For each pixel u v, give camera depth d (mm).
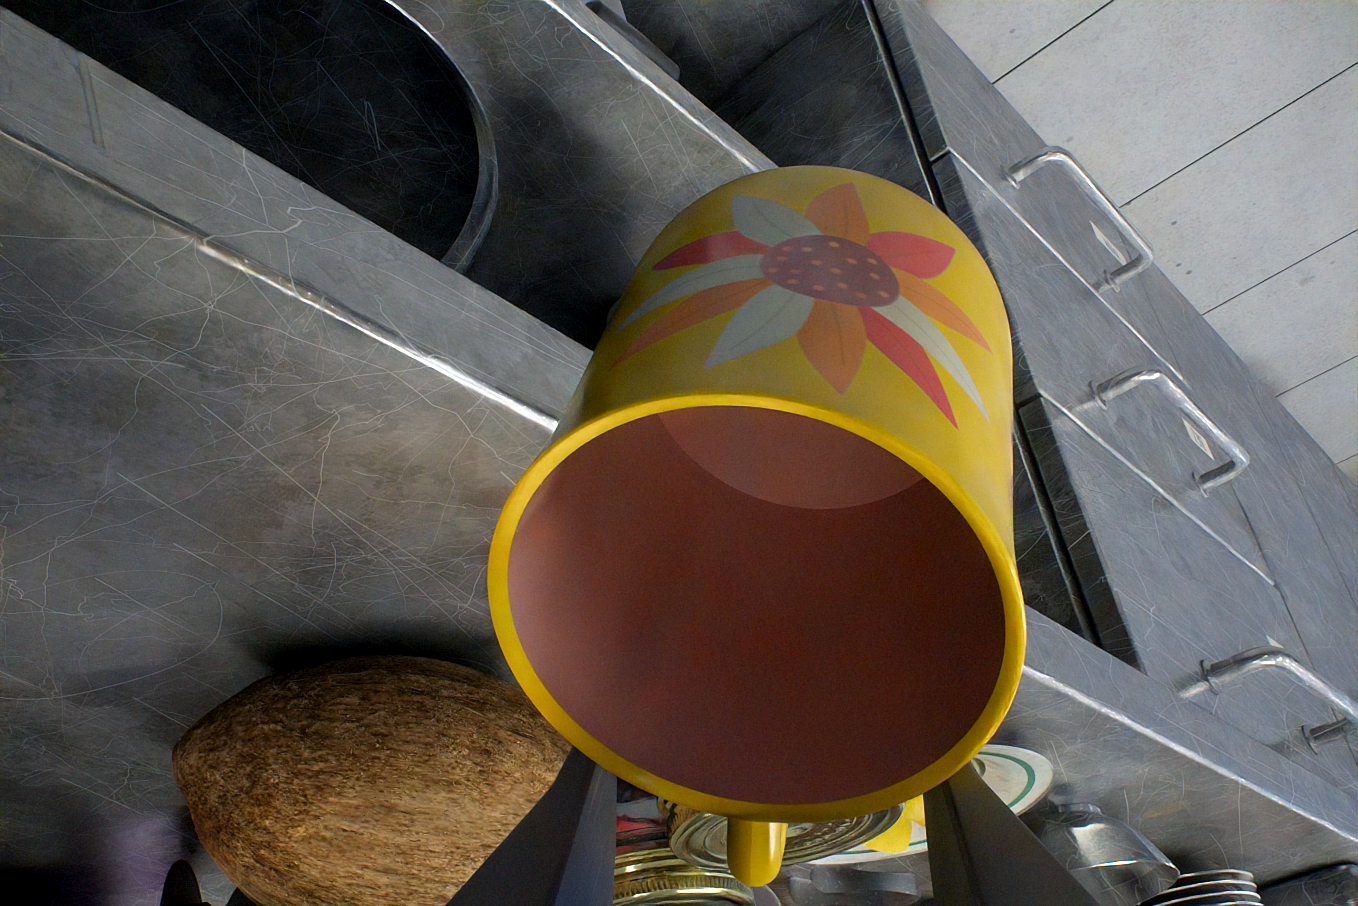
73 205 287
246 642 453
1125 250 1412
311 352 337
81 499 374
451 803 418
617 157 798
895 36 1095
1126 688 660
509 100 751
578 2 729
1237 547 1143
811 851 505
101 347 324
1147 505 967
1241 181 1671
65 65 294
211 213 308
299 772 416
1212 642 928
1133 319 1264
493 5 699
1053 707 611
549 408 379
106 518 383
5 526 379
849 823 486
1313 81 1547
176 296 314
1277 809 799
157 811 559
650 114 775
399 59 713
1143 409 1110
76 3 658
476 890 213
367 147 759
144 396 342
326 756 418
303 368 342
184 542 399
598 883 242
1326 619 1312
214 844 426
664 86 769
